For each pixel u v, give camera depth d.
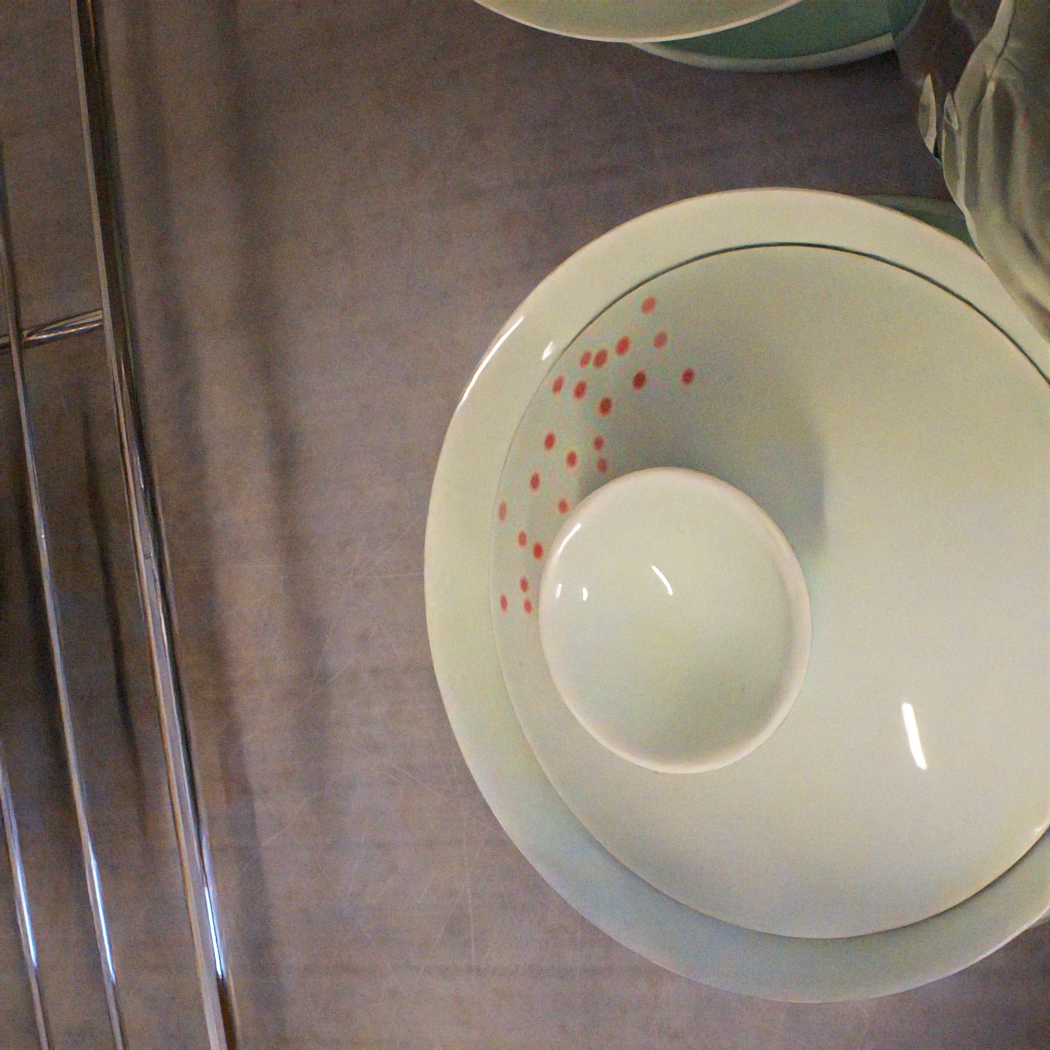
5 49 0.387
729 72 0.322
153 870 0.409
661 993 0.362
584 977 0.368
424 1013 0.386
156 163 0.376
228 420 0.379
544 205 0.342
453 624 0.311
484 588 0.311
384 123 0.352
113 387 0.362
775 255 0.278
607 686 0.274
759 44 0.306
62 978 0.426
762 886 0.294
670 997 0.361
